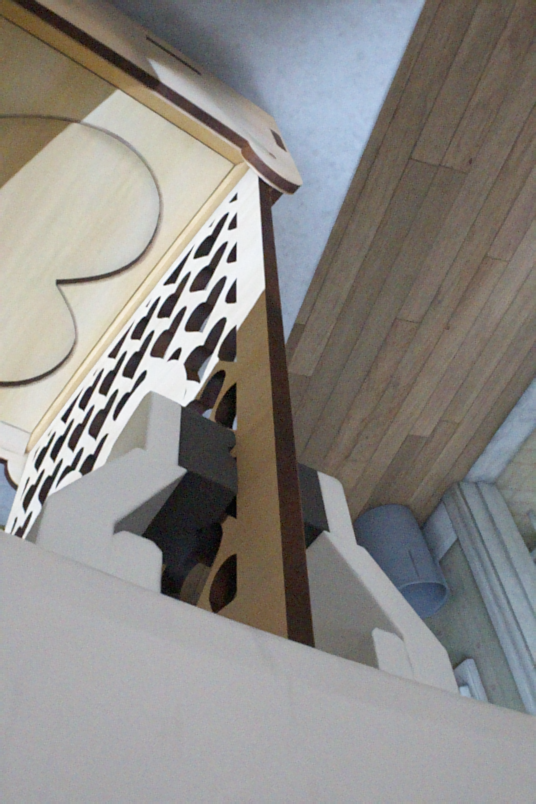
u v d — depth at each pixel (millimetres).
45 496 212
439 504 1790
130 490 79
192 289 181
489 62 1007
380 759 57
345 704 60
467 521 1667
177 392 144
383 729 60
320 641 97
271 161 183
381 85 225
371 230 1194
